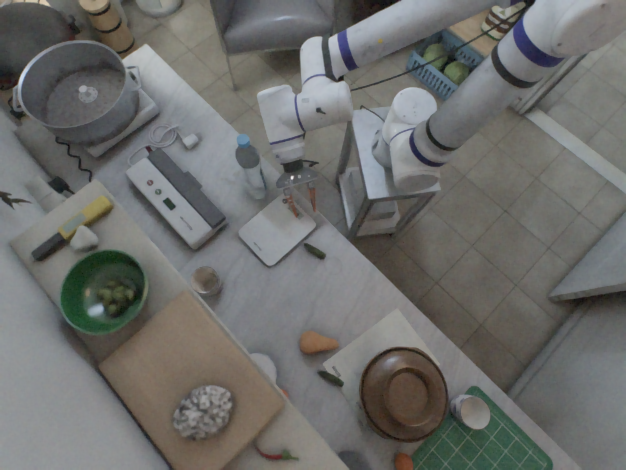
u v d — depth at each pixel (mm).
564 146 2229
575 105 2319
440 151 1039
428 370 920
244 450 495
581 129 2267
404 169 1147
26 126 1232
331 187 2124
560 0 621
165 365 505
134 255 573
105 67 1204
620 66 2415
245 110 2271
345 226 2055
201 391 467
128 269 551
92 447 383
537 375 1743
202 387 473
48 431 350
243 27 1900
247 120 2250
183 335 517
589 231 2068
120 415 472
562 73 1934
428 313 1919
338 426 976
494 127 2262
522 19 709
